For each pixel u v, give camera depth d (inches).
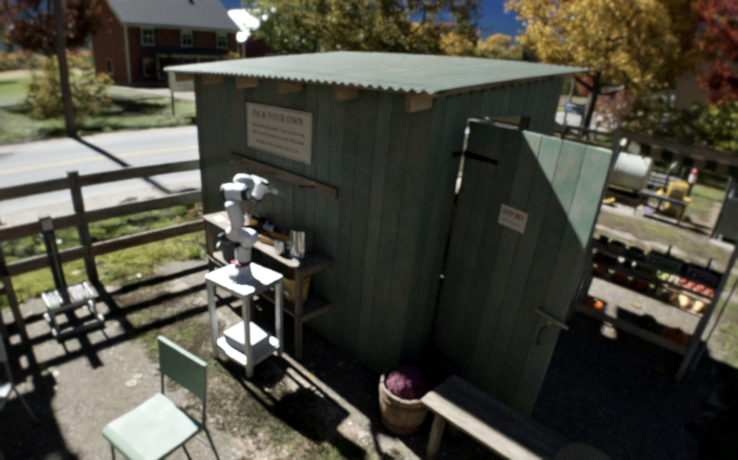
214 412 117.02
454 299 122.58
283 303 139.26
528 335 100.83
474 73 115.99
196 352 140.19
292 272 143.46
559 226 88.82
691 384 137.73
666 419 122.07
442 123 99.02
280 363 138.28
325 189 127.40
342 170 121.32
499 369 111.05
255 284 122.54
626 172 345.90
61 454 98.66
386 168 109.76
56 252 145.45
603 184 78.54
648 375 142.03
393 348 125.97
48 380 121.78
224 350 133.83
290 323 159.49
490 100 110.93
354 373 135.90
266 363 137.65
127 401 117.74
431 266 119.41
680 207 321.40
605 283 208.83
